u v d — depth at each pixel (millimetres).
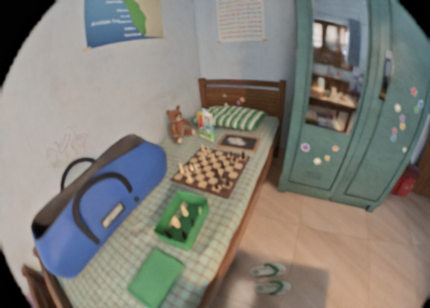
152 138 1109
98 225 454
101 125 696
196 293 383
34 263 275
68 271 298
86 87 533
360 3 247
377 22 267
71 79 433
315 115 746
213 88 1417
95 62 518
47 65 271
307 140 860
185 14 919
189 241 474
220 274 497
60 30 229
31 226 249
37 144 354
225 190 692
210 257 474
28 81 208
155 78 959
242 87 1367
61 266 276
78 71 451
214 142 1042
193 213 618
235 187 719
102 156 603
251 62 1180
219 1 862
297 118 807
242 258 853
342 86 583
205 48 1228
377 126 595
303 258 801
